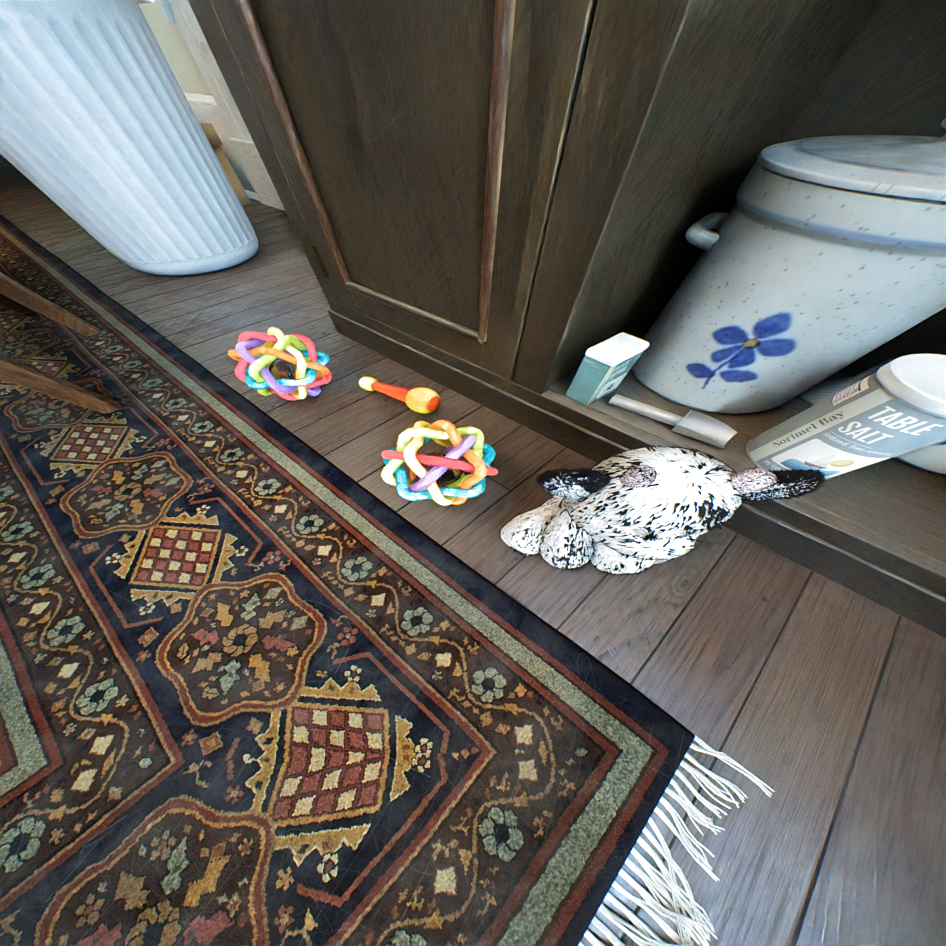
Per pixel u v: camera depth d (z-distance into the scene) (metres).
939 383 0.220
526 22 0.171
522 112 0.201
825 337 0.267
